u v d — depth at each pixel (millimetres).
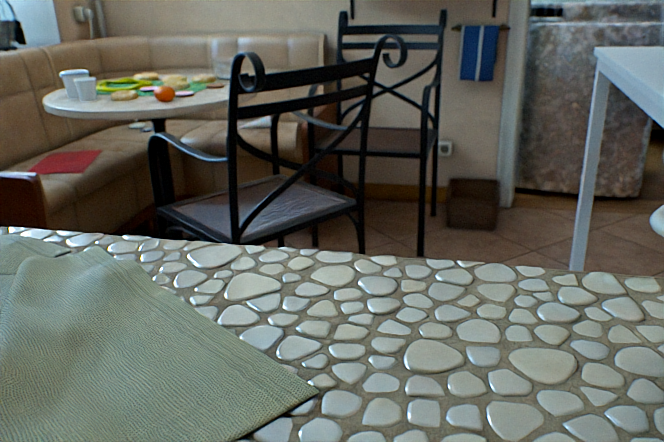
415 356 375
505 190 3069
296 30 3027
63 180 2236
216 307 441
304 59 2953
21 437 293
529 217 2962
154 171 1907
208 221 1822
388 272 485
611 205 3081
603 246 2629
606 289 449
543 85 3028
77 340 391
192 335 403
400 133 2782
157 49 3091
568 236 2738
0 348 359
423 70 2765
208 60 3075
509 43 2804
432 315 424
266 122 2879
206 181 2852
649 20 2786
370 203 3206
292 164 1668
